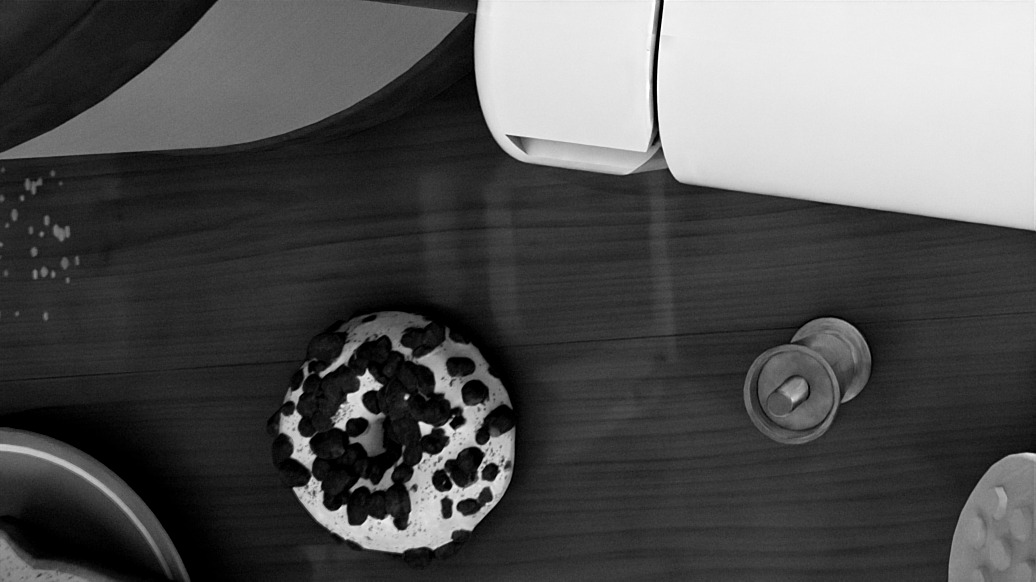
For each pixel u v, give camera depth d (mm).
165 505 532
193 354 533
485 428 481
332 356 488
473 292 512
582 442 500
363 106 461
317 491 485
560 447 502
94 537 528
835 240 486
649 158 217
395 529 478
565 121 212
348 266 522
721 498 489
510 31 209
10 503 536
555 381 503
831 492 481
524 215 509
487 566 504
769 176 210
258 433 526
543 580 500
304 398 486
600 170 222
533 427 504
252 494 525
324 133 474
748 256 492
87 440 540
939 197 204
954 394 474
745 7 202
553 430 502
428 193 518
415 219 518
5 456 529
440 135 518
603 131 211
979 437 472
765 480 486
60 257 547
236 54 365
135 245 541
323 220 525
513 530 503
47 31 290
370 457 487
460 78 518
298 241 527
